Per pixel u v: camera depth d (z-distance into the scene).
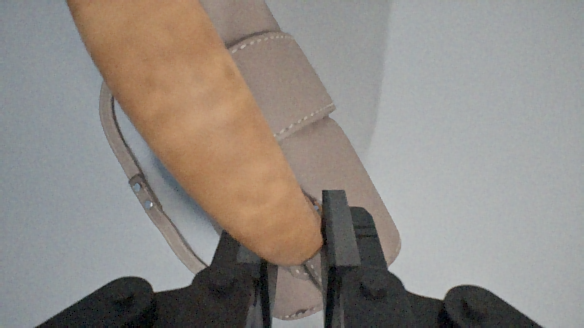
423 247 0.313
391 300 0.058
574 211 0.317
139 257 0.305
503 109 0.306
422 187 0.309
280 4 0.292
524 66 0.303
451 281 0.317
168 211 0.303
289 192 0.050
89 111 0.293
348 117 0.302
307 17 0.293
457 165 0.308
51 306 0.307
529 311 0.325
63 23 0.285
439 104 0.303
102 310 0.056
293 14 0.293
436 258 0.315
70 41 0.287
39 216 0.299
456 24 0.298
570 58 0.304
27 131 0.292
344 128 0.302
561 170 0.313
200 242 0.306
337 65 0.298
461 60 0.301
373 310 0.056
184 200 0.303
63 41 0.286
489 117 0.306
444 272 0.316
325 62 0.297
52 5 0.283
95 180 0.298
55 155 0.295
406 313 0.055
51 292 0.305
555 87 0.306
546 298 0.324
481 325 0.051
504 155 0.309
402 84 0.301
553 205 0.316
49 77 0.289
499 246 0.317
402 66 0.299
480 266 0.317
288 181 0.050
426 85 0.302
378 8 0.295
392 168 0.306
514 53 0.302
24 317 0.307
